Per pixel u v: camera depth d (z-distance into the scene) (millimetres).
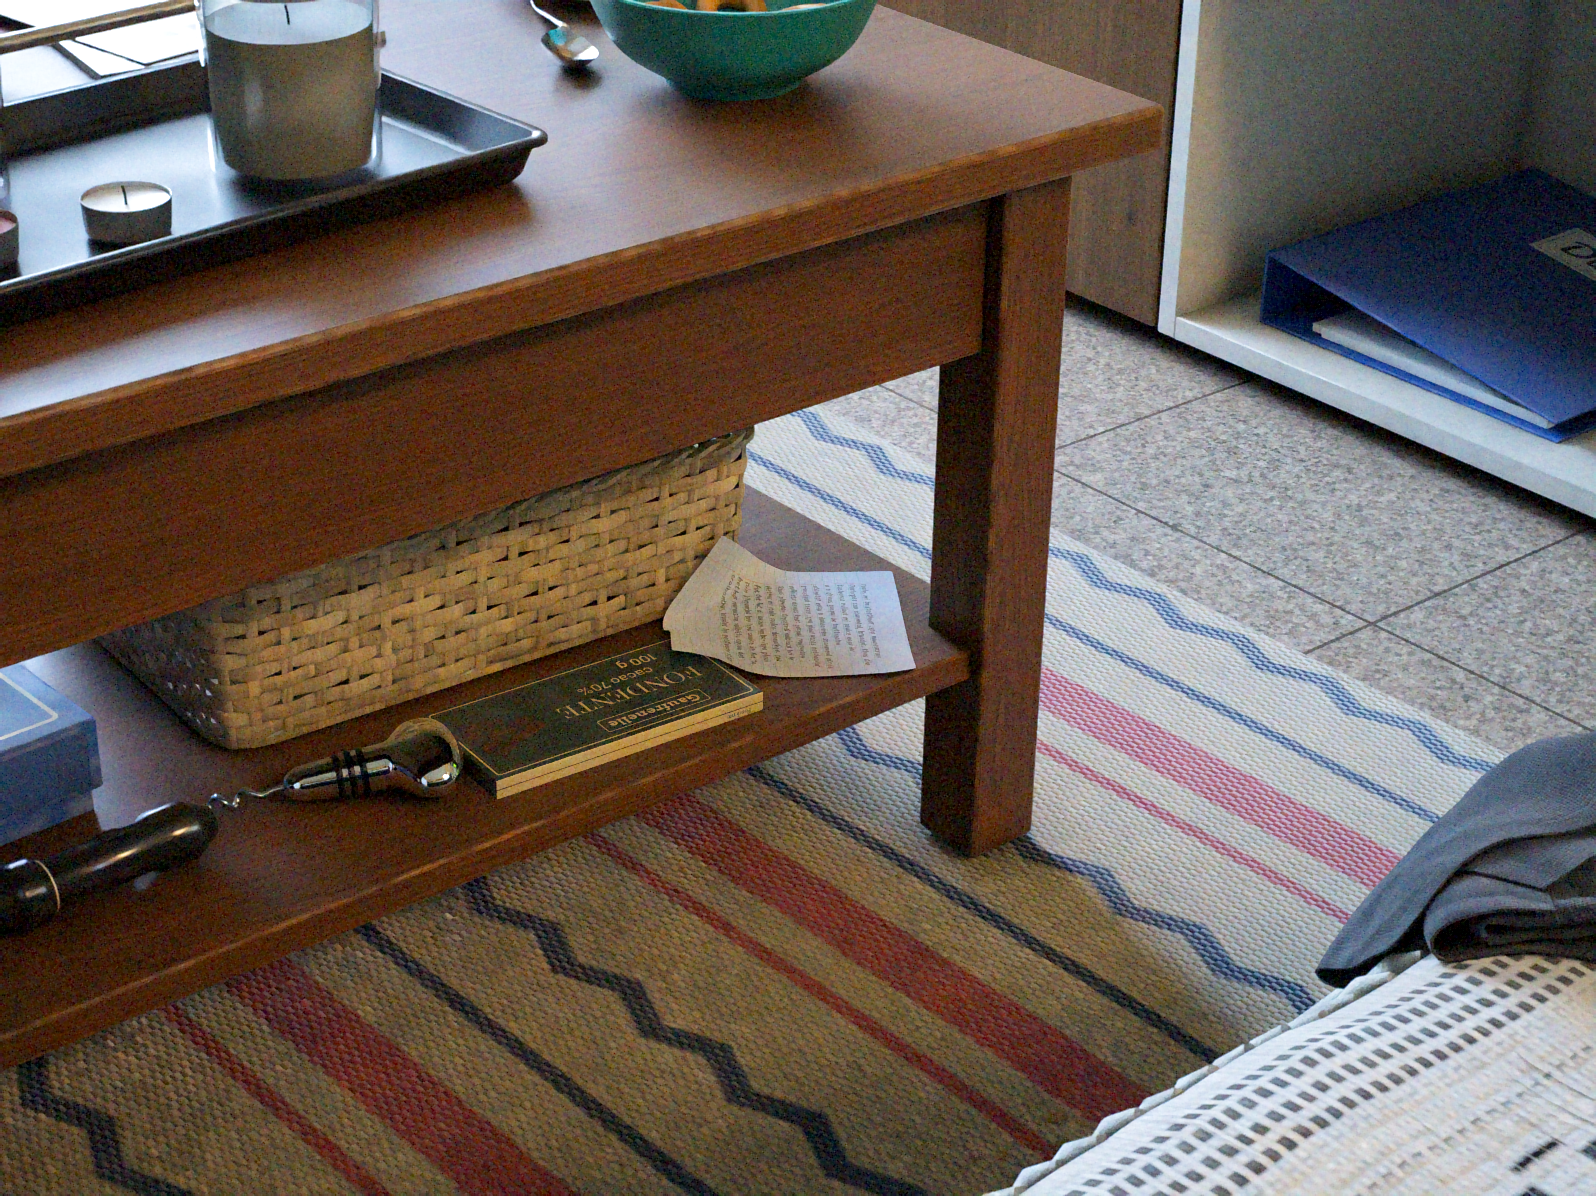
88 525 1173
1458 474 2068
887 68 1473
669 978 1505
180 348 1145
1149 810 1657
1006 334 1463
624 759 1446
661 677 1496
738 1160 1377
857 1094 1422
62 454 1104
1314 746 1722
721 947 1530
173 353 1140
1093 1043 1462
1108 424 2133
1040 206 1444
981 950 1532
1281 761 1706
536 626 1520
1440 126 2341
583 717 1459
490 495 1302
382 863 1360
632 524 1528
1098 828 1639
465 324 1204
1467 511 2016
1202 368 2226
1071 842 1626
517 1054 1446
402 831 1384
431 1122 1398
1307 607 1887
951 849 1617
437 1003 1482
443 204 1291
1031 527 1530
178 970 1285
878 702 1519
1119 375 2212
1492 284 2181
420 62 1469
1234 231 2224
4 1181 1353
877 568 1631
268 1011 1474
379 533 1270
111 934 1305
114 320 1168
